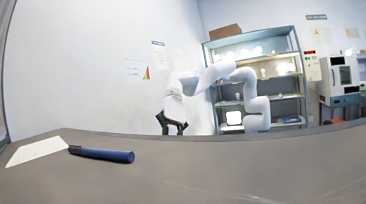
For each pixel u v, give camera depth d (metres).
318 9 1.512
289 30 1.727
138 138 0.214
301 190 0.051
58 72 0.556
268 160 0.092
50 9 0.449
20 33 0.312
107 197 0.075
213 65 0.718
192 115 1.834
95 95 0.766
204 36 2.632
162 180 0.095
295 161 0.078
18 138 0.322
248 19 2.216
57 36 0.530
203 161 0.115
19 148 0.184
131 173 0.109
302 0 1.630
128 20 1.024
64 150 0.180
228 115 2.407
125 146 0.182
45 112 0.482
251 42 2.259
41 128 0.451
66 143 0.225
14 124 0.313
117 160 0.135
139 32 1.137
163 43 1.438
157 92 1.293
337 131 0.088
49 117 0.499
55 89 0.541
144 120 1.115
